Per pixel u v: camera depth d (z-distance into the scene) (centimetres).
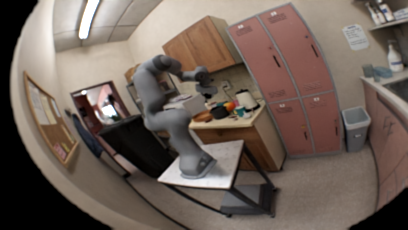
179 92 209.5
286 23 83.6
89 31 129.2
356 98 101.5
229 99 168.7
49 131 22.3
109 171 90.9
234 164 52.2
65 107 96.5
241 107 115.9
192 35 124.6
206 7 136.2
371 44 77.0
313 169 94.1
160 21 176.0
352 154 85.3
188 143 55.0
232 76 156.0
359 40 82.3
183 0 144.6
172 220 46.8
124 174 140.9
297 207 50.8
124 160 216.7
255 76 110.8
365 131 77.1
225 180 41.6
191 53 133.7
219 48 118.1
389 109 47.3
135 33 217.6
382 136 53.1
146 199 84.2
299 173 96.9
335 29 90.3
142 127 162.4
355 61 91.9
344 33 87.4
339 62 100.4
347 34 86.3
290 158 127.5
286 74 98.7
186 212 65.5
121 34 202.4
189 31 124.5
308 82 93.0
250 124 93.2
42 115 21.8
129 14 153.3
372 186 30.2
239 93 118.3
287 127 114.4
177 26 165.0
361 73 92.2
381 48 72.1
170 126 50.3
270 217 47.1
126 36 221.2
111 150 250.4
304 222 28.2
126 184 97.3
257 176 114.4
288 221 35.8
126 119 150.0
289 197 67.6
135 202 48.0
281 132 119.1
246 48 104.9
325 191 57.2
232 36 105.9
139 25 204.0
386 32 61.8
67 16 62.3
